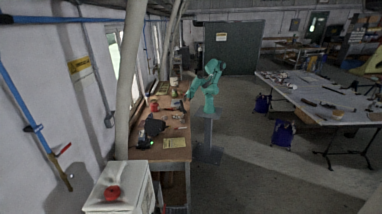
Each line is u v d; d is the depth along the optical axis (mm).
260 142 2997
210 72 2030
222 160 2644
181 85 3109
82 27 1201
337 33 9600
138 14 786
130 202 739
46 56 888
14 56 724
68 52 1052
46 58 887
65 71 1022
